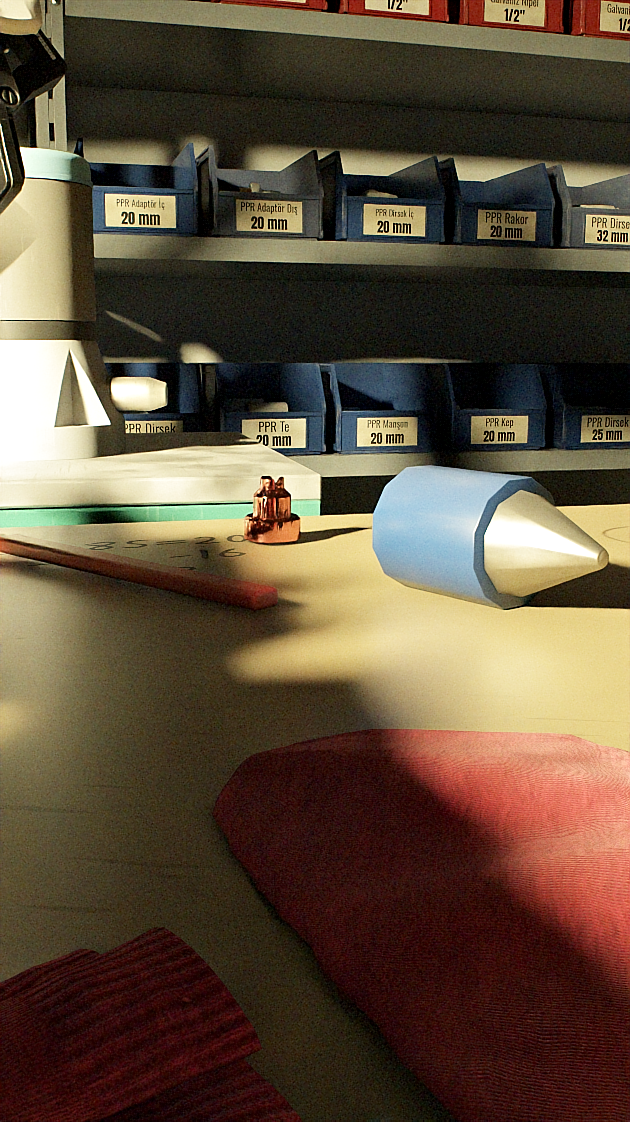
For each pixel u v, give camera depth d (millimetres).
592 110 1887
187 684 294
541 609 380
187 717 267
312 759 226
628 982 149
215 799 219
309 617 367
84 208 764
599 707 276
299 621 362
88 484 645
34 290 746
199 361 1870
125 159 1777
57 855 194
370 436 1582
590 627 356
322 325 1916
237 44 1489
